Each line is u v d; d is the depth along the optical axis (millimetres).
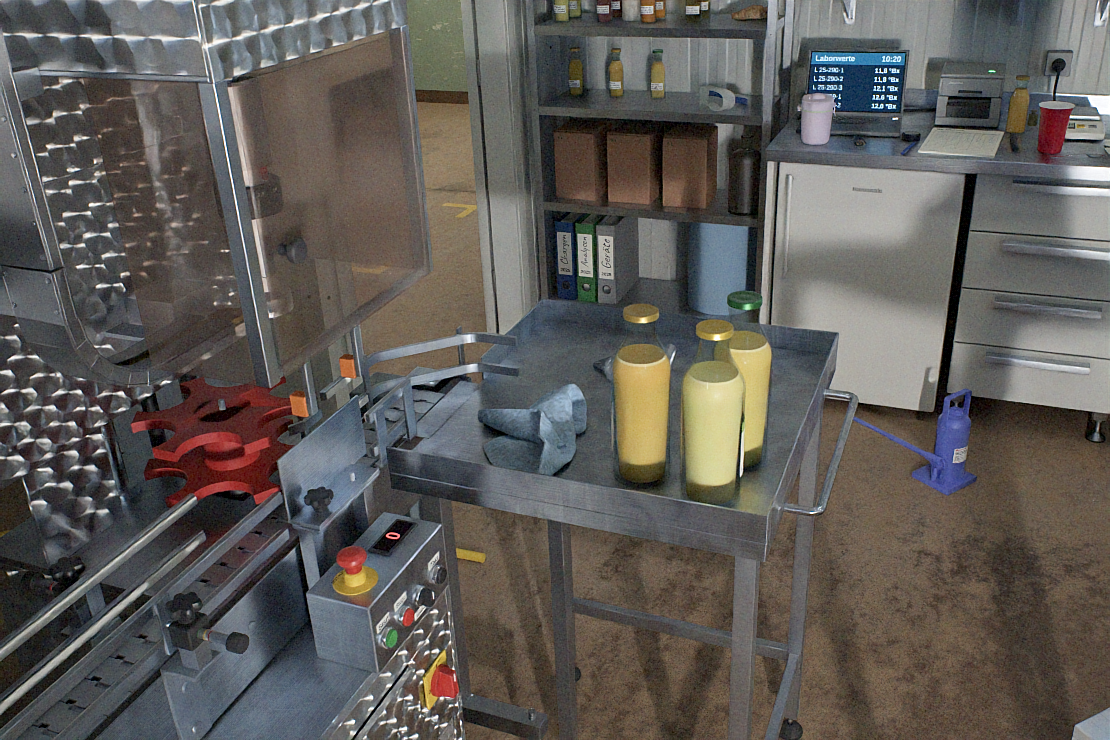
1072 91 3425
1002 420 3428
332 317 2859
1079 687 2342
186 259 1539
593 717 2321
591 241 3956
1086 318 3096
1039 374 3219
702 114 3562
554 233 4297
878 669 2419
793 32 3643
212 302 1478
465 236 5346
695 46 3826
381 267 4982
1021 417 3440
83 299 1369
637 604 2664
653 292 4133
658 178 3909
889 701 2327
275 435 1592
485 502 1530
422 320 4383
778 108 3806
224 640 1152
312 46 1164
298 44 1140
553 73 4062
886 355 3381
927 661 2436
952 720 2269
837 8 3588
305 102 2627
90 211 1361
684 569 2786
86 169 1346
